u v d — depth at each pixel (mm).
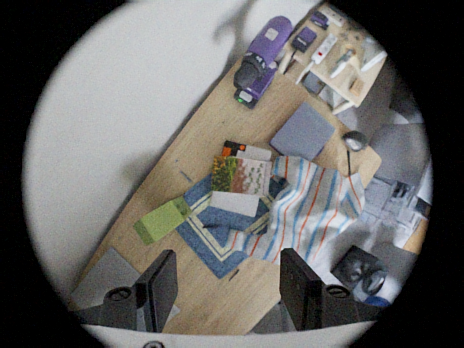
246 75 346
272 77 505
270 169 525
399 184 939
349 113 1354
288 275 93
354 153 563
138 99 327
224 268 566
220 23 368
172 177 565
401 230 1370
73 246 450
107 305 57
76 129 245
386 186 1134
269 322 1385
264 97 560
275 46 343
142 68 281
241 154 544
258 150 544
